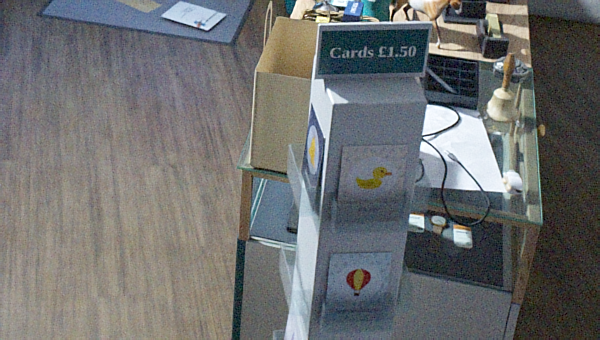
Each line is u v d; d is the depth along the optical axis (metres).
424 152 2.144
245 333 2.307
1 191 3.475
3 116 3.889
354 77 1.593
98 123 3.852
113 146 3.718
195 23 4.513
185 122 3.863
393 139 1.566
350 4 2.485
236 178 3.551
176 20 4.551
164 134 3.790
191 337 2.884
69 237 3.265
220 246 3.232
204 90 4.069
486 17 2.592
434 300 2.106
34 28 4.524
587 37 4.491
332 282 1.690
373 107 1.536
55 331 2.900
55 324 2.925
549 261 3.181
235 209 3.398
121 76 4.161
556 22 4.615
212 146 3.723
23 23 4.566
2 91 4.050
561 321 2.951
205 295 3.035
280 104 2.008
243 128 3.829
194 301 3.012
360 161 1.578
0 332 2.895
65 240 3.251
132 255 3.190
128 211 3.384
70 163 3.622
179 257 3.184
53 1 4.751
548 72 4.217
